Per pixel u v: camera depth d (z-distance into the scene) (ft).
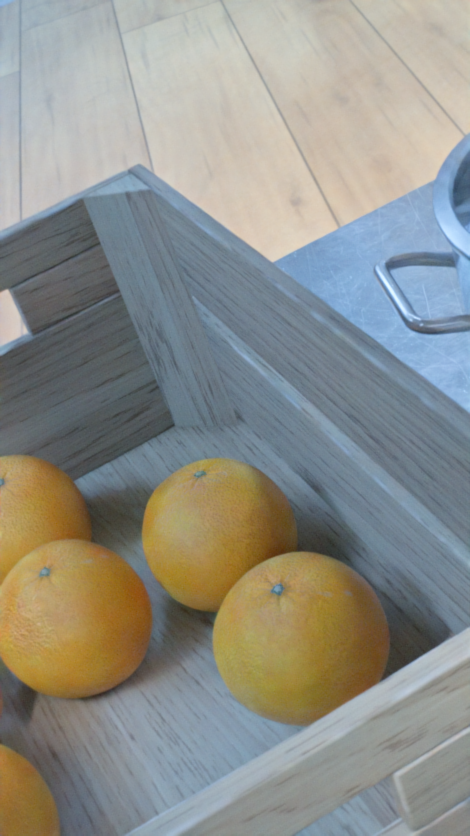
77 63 6.732
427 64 5.378
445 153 4.660
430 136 4.809
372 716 1.090
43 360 2.245
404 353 2.466
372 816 1.615
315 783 1.096
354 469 1.815
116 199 2.116
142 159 5.412
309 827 1.629
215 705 1.847
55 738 1.882
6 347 2.210
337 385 1.686
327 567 1.701
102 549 1.897
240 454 2.315
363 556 2.011
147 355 2.338
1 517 2.017
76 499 2.098
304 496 2.170
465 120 4.837
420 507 1.672
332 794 1.115
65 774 1.819
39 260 2.153
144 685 1.920
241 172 5.021
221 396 2.349
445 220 1.970
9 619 1.822
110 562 1.873
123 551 2.190
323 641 1.631
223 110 5.596
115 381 2.334
